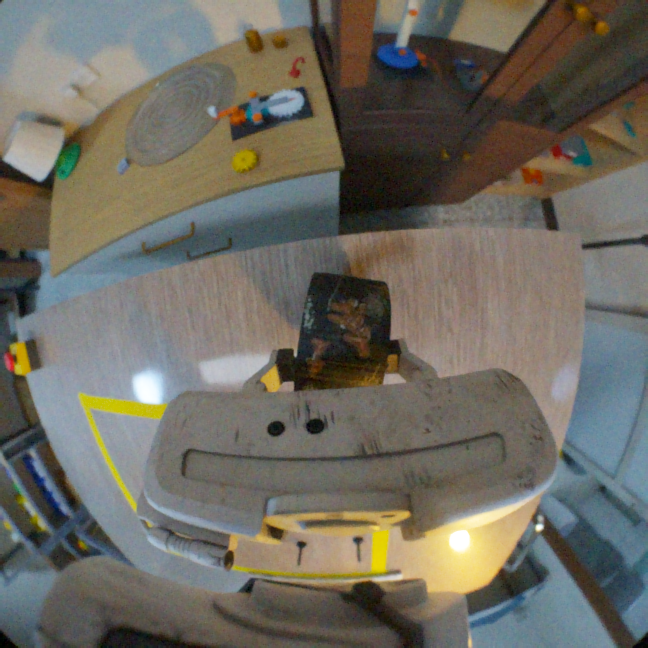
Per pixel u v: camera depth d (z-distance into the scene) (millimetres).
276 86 338
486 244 233
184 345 264
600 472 568
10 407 934
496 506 52
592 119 198
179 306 259
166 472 83
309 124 349
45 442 1200
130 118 352
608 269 636
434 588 324
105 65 215
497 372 109
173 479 80
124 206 381
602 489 1223
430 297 244
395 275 243
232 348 261
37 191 344
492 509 52
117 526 352
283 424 105
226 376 266
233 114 319
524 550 358
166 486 77
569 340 239
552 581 529
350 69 228
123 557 752
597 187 569
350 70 231
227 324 258
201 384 269
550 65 129
